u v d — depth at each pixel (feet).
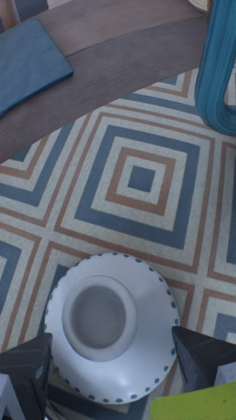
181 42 0.882
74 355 0.409
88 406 0.444
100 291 0.368
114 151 0.671
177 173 0.636
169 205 0.604
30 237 0.592
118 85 0.784
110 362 0.386
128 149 0.671
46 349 0.363
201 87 0.291
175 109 0.721
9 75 0.830
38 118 0.751
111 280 0.354
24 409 0.225
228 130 0.344
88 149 0.679
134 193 0.621
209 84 0.278
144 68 0.815
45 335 0.400
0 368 0.263
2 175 0.669
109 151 0.672
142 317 0.417
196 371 0.287
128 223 0.593
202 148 0.662
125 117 0.716
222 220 0.582
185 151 0.661
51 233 0.593
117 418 0.432
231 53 0.236
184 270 0.544
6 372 0.256
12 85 0.800
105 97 0.764
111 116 0.721
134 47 0.873
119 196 0.620
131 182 0.633
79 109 0.751
